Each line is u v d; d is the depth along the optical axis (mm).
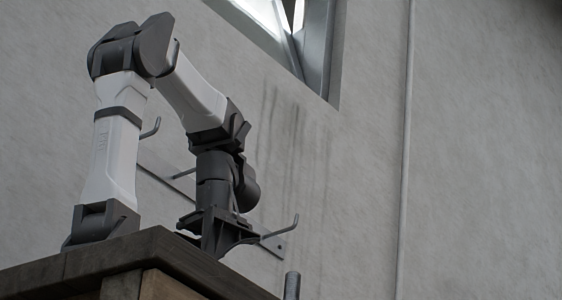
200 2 2622
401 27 3252
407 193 3081
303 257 2691
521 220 3527
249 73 2696
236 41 2687
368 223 2916
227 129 2076
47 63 2235
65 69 2267
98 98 1875
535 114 3763
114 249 1494
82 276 1509
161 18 1936
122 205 1791
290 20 4117
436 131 3265
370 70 3082
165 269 1471
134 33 1981
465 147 3368
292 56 3012
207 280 1506
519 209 3533
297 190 2731
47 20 2260
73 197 2209
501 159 3517
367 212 2924
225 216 1991
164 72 1976
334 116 2911
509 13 3790
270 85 2745
